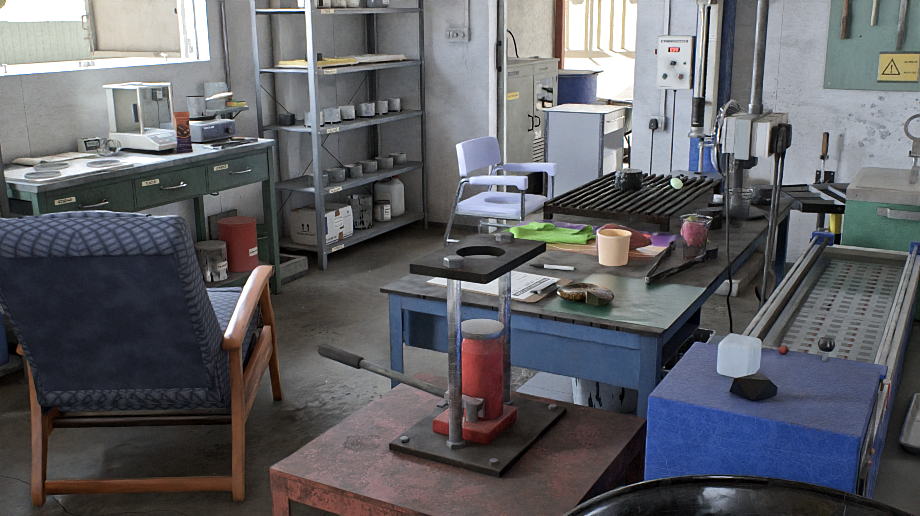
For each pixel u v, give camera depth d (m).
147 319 2.650
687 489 1.282
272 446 3.306
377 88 6.561
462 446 1.899
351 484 1.789
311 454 1.912
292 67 5.478
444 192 6.504
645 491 1.270
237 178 4.693
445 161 6.441
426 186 6.475
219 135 4.841
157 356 2.758
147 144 4.408
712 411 1.355
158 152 4.487
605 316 2.188
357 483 1.793
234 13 5.360
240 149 4.653
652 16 5.507
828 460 1.287
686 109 5.537
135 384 2.818
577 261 2.668
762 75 2.320
